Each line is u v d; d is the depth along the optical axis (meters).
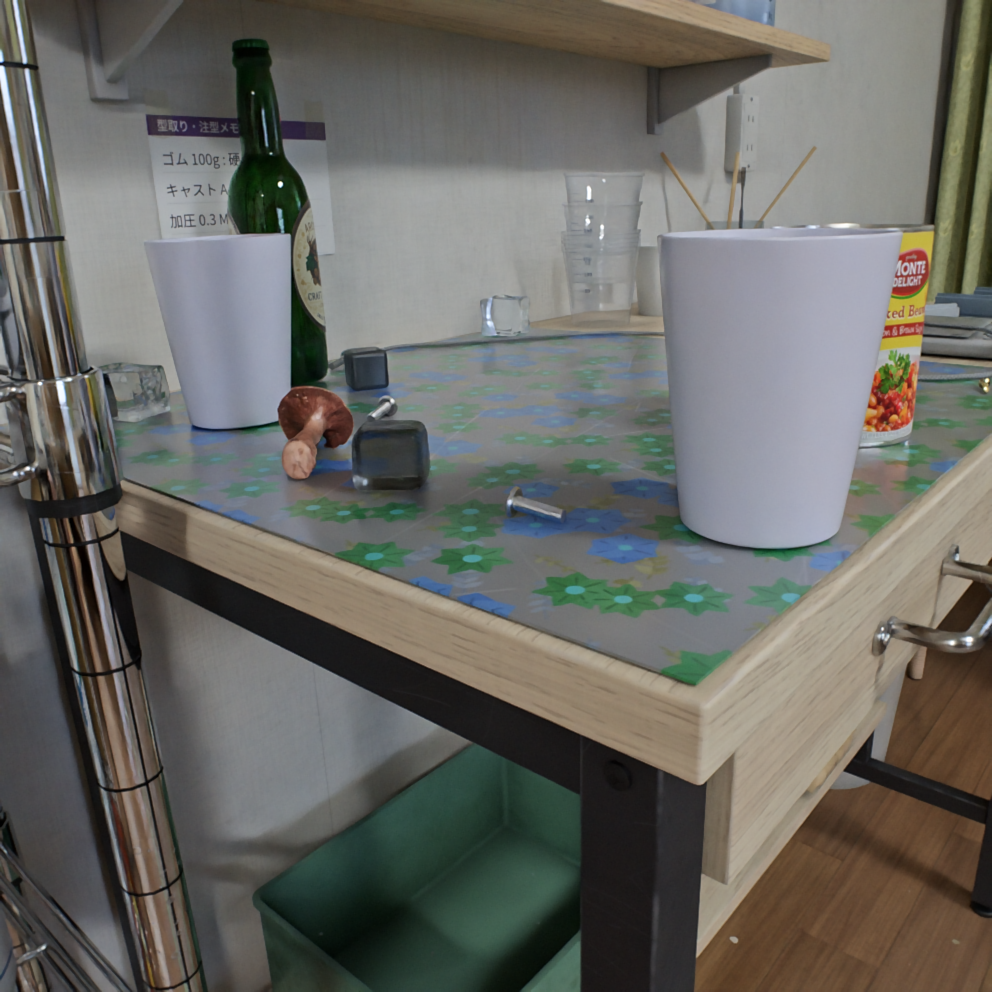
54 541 0.299
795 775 0.329
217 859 0.734
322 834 0.824
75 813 0.628
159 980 0.362
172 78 0.582
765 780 0.304
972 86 1.717
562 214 0.923
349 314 0.734
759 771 0.298
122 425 0.515
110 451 0.300
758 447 0.285
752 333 0.271
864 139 1.516
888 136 1.602
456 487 0.380
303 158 0.670
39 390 0.278
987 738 1.435
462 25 0.714
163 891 0.350
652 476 0.386
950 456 0.400
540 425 0.480
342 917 0.758
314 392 0.424
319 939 0.741
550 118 0.880
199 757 0.702
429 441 0.456
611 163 0.971
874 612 0.369
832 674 0.340
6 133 0.258
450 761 0.838
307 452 0.395
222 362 0.476
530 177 0.874
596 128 0.939
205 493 0.384
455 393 0.570
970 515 0.481
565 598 0.270
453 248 0.811
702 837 0.281
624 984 0.283
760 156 1.235
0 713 0.574
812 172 1.377
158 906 0.351
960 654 1.701
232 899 0.755
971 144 1.766
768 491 0.290
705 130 1.109
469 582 0.284
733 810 0.287
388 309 0.765
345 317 0.731
